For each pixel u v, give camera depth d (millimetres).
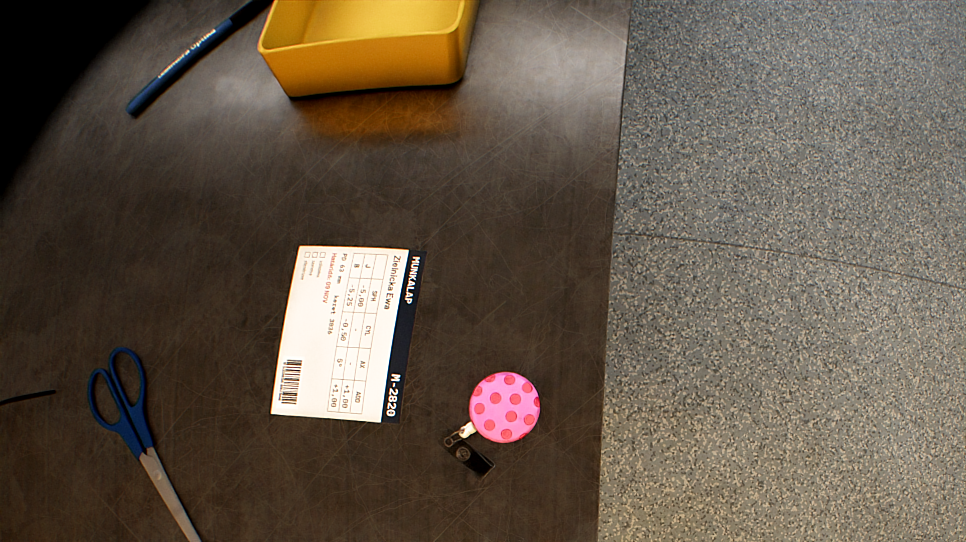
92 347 309
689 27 1175
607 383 1274
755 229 1283
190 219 313
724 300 1294
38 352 295
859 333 1363
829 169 1292
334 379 352
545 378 381
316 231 336
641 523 1329
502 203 359
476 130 346
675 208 1244
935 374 1415
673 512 1339
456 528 384
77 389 310
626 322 1262
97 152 278
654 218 1239
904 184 1332
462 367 370
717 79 1210
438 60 299
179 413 334
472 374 372
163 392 329
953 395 1432
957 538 1489
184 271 319
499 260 364
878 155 1309
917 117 1313
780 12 1205
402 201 345
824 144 1281
